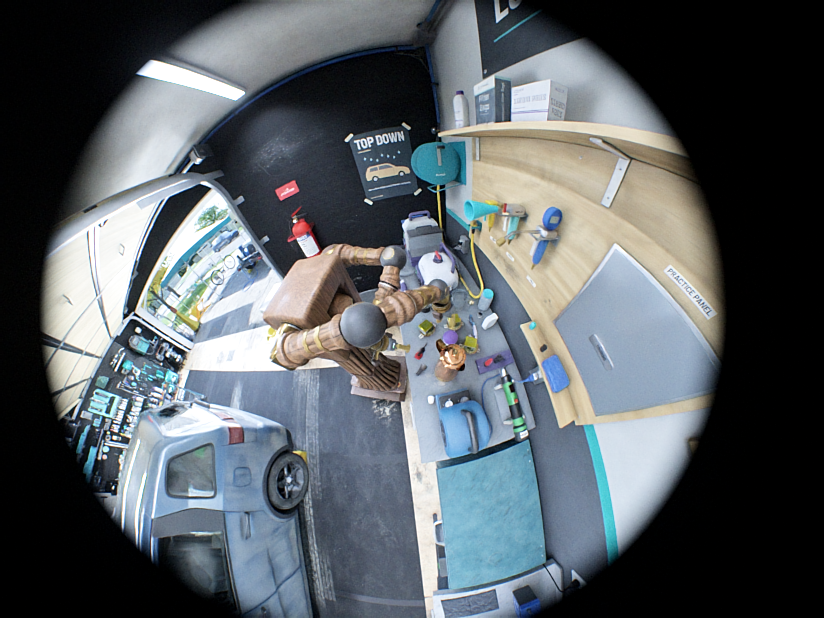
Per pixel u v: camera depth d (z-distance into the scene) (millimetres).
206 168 517
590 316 225
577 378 271
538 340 447
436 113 522
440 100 446
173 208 587
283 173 793
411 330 936
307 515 760
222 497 311
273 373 1947
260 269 4264
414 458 1104
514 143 272
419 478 967
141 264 741
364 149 767
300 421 1490
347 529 668
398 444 1217
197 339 3138
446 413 485
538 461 367
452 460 559
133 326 1280
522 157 280
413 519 696
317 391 1698
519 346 645
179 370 2484
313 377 1818
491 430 514
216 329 3061
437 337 874
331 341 330
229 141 454
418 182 991
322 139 664
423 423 626
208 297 4840
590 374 216
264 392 1781
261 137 529
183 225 783
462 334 847
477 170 550
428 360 809
